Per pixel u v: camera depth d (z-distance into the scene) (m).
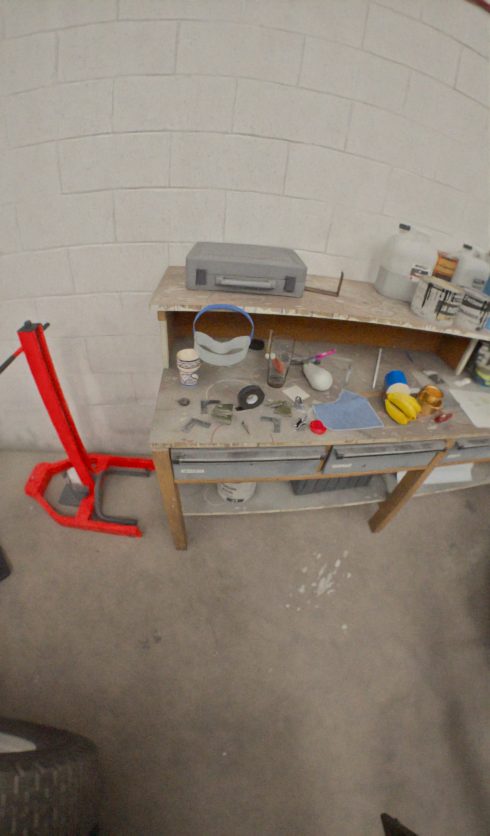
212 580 1.220
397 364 1.272
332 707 0.820
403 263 0.936
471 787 0.475
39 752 0.342
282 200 0.927
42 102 0.558
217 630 1.049
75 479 1.347
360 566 1.322
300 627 1.085
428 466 1.077
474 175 0.848
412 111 0.699
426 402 1.002
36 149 0.661
